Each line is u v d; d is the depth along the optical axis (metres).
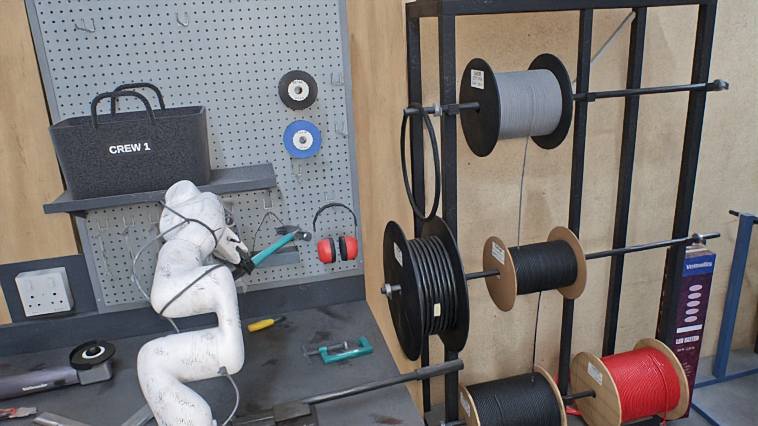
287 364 1.557
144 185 1.410
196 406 0.868
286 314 1.834
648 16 2.166
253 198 1.705
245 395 1.432
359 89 1.909
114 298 1.694
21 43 1.616
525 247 1.828
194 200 1.157
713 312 2.755
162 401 0.848
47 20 1.425
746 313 2.818
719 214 2.567
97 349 1.513
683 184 1.942
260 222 1.733
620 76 2.217
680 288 2.072
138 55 1.505
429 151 2.117
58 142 1.324
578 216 1.864
